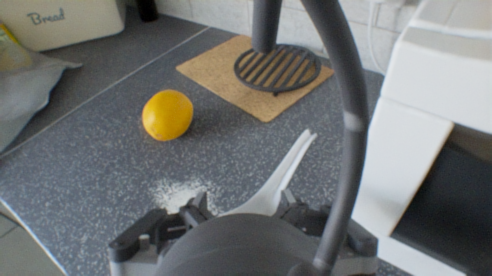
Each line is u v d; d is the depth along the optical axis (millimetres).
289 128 495
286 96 552
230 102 557
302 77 565
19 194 434
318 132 483
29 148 506
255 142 477
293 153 271
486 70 148
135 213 398
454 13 185
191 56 690
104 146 495
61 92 625
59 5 707
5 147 512
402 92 184
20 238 624
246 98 556
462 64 152
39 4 695
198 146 480
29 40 742
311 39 643
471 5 190
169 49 722
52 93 625
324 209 190
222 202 401
